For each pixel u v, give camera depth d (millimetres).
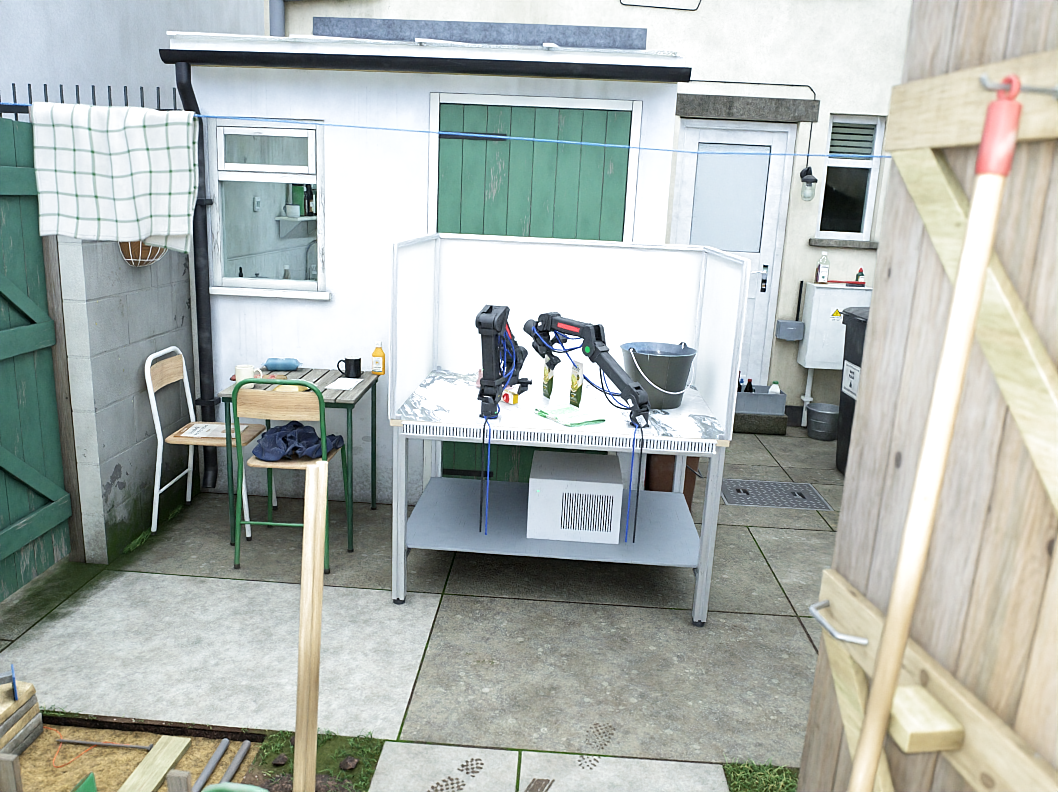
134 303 3504
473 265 3786
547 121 3744
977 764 925
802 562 3752
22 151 2931
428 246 3586
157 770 2223
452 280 3809
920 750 945
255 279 4009
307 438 3538
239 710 2492
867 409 1210
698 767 2331
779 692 2718
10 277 2910
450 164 3813
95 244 3178
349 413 3486
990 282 920
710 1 5499
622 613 3208
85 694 2526
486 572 3508
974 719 933
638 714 2568
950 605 1011
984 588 950
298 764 2038
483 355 2963
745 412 5861
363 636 2951
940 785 1020
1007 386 891
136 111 1954
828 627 1194
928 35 1069
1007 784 876
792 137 5744
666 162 3761
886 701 960
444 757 2328
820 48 5531
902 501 1118
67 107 1953
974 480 972
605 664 2844
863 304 5712
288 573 3412
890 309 1153
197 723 2421
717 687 2733
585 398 3470
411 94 3750
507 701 2606
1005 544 917
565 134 3754
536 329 3247
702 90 5637
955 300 860
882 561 1163
